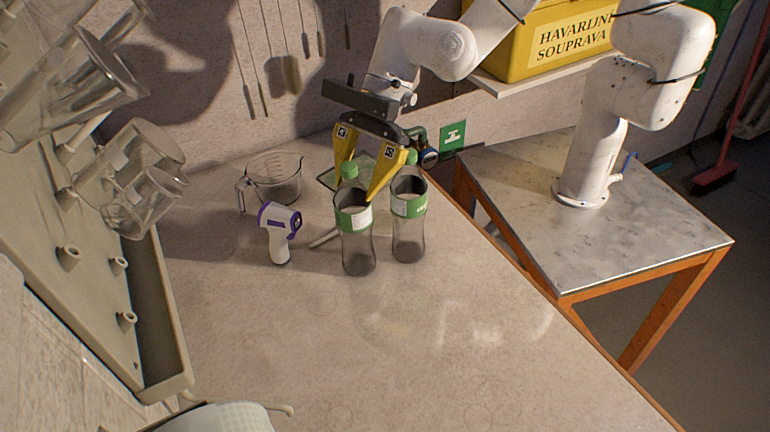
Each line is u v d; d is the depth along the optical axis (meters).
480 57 0.732
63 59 0.327
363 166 1.098
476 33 0.720
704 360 1.618
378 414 0.678
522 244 0.940
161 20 0.884
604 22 1.142
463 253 0.895
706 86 2.125
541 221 0.978
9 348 0.261
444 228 0.946
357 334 0.776
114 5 0.833
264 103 1.061
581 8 1.073
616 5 1.124
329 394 0.703
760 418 1.470
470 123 1.496
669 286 1.060
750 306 1.767
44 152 0.508
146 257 0.701
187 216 1.007
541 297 0.813
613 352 1.656
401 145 0.697
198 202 1.039
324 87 0.670
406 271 0.869
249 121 1.108
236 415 0.363
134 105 0.957
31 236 0.385
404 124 1.358
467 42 0.621
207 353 0.763
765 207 2.144
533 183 1.068
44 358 0.355
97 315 0.464
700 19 0.681
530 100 1.572
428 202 1.005
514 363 0.726
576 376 0.706
